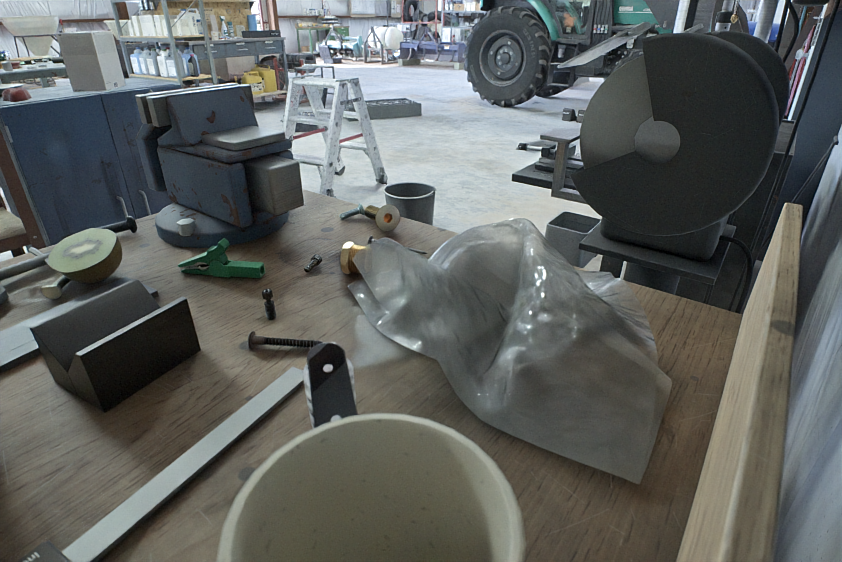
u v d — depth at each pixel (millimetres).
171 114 465
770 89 483
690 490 246
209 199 496
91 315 321
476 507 156
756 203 1379
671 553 217
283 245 513
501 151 4501
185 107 474
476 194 3408
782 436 150
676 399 307
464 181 3675
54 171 1563
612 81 571
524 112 6369
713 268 685
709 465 225
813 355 1167
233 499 242
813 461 889
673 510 236
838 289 1142
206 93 494
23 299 413
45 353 303
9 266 438
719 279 1523
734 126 500
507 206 3195
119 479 251
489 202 3262
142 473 255
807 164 2214
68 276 412
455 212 3094
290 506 157
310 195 656
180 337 332
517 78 6371
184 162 498
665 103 531
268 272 459
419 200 2550
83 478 251
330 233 541
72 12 10357
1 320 384
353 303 410
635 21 5686
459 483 161
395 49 12987
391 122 5722
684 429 284
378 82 9266
